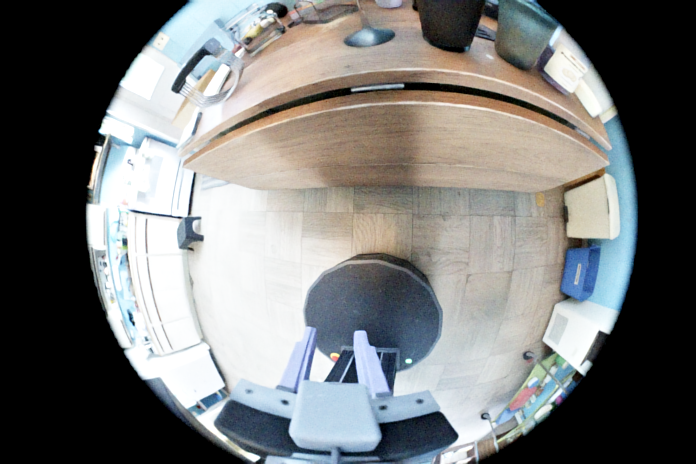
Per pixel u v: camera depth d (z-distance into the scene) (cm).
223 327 109.8
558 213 60.1
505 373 53.0
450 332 71.5
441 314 52.7
